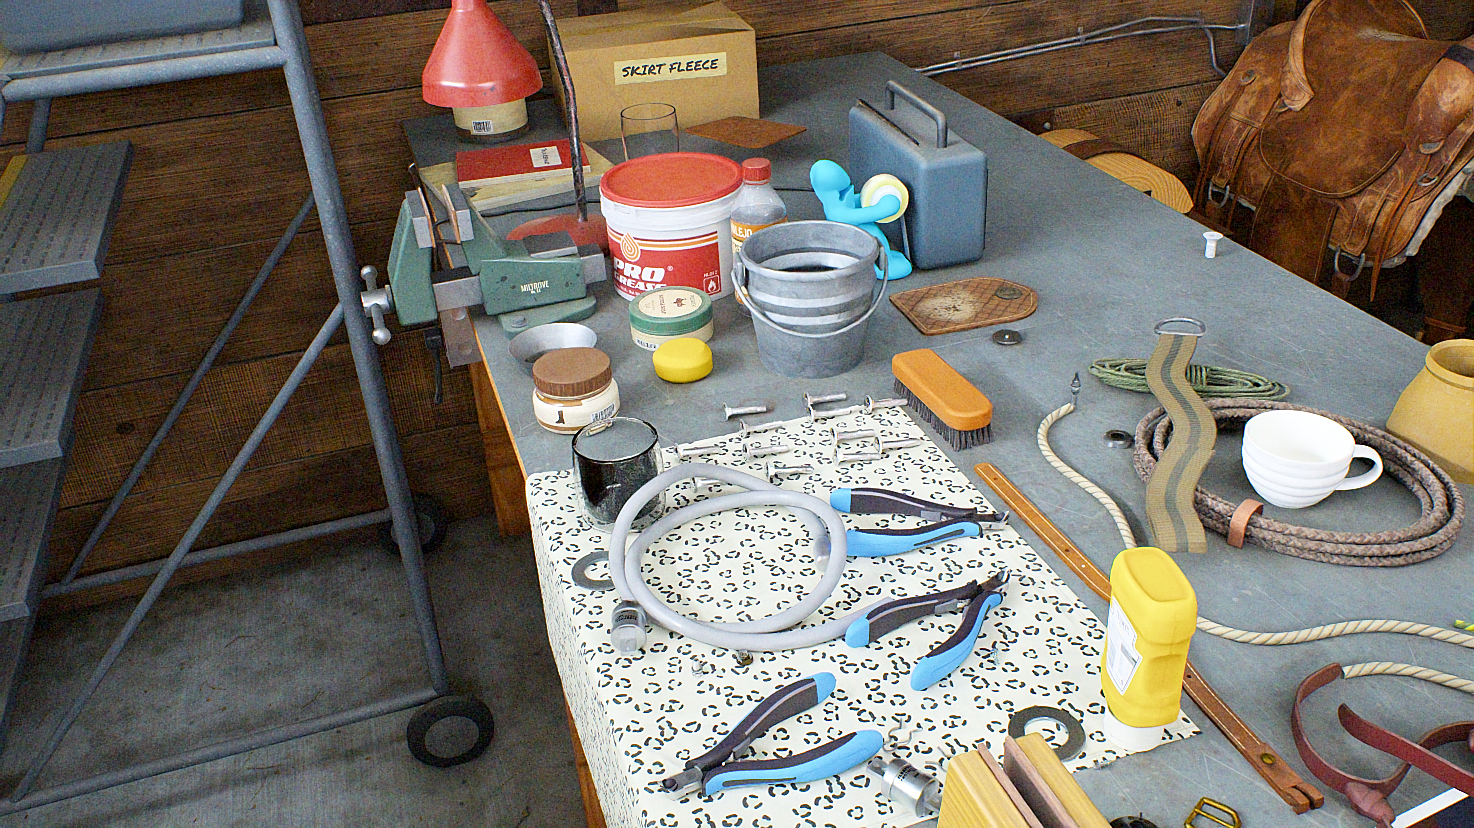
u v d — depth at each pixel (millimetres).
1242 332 1430
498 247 1504
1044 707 927
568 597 1077
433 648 2096
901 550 1094
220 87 2257
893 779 846
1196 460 1138
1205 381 1294
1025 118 2823
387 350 2599
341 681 2405
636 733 926
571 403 1299
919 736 913
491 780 2162
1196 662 965
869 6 2589
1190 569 1064
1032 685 952
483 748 2193
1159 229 1702
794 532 1141
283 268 2448
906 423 1297
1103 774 873
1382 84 2489
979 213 1593
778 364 1397
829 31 2583
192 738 2293
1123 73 2862
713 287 1575
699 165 1619
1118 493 1167
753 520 1161
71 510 2541
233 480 1841
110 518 2440
